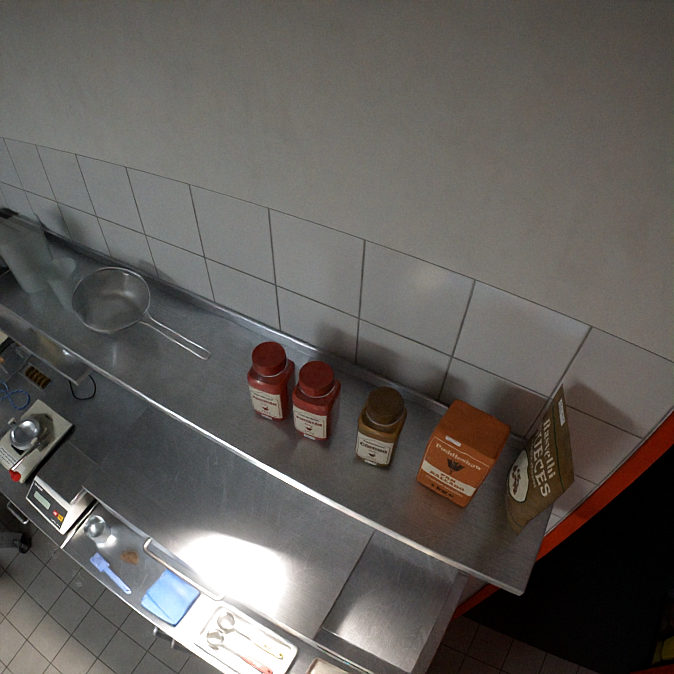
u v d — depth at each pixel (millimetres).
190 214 1020
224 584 1326
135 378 1107
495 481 941
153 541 1517
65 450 1783
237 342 1177
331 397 920
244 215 936
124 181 1056
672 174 482
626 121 474
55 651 2079
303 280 985
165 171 959
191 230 1058
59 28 794
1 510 2572
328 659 1419
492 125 572
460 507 908
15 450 1826
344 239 849
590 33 427
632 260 590
